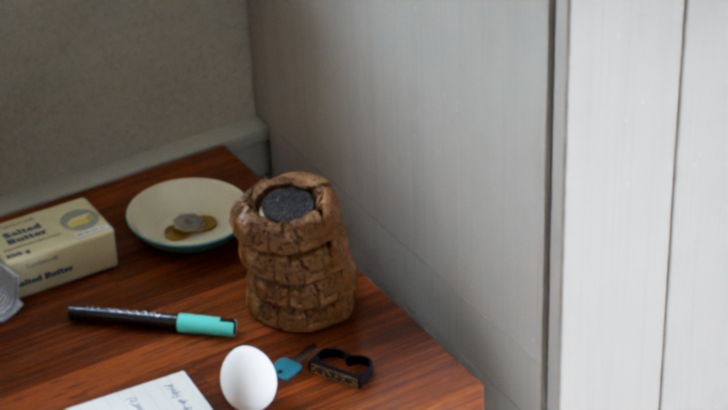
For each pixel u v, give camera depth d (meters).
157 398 1.692
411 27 1.724
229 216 1.900
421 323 1.896
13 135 1.918
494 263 1.739
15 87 1.894
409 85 1.761
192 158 1.995
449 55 1.685
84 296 1.820
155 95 1.980
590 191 1.625
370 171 1.879
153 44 1.950
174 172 1.976
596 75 1.566
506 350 1.773
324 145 1.943
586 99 1.573
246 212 1.731
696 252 1.731
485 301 1.776
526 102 1.608
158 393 1.698
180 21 1.954
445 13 1.668
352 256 1.778
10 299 1.789
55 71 1.908
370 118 1.843
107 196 1.944
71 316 1.781
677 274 1.731
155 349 1.759
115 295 1.821
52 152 1.950
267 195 1.748
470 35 1.646
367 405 1.697
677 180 1.674
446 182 1.763
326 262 1.739
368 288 1.825
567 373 1.719
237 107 2.039
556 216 1.632
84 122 1.952
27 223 1.837
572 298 1.676
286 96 1.977
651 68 1.594
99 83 1.940
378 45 1.784
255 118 2.052
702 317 1.777
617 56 1.568
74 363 1.745
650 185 1.659
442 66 1.701
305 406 1.697
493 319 1.774
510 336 1.759
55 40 1.892
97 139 1.969
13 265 1.794
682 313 1.760
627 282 1.703
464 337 1.832
